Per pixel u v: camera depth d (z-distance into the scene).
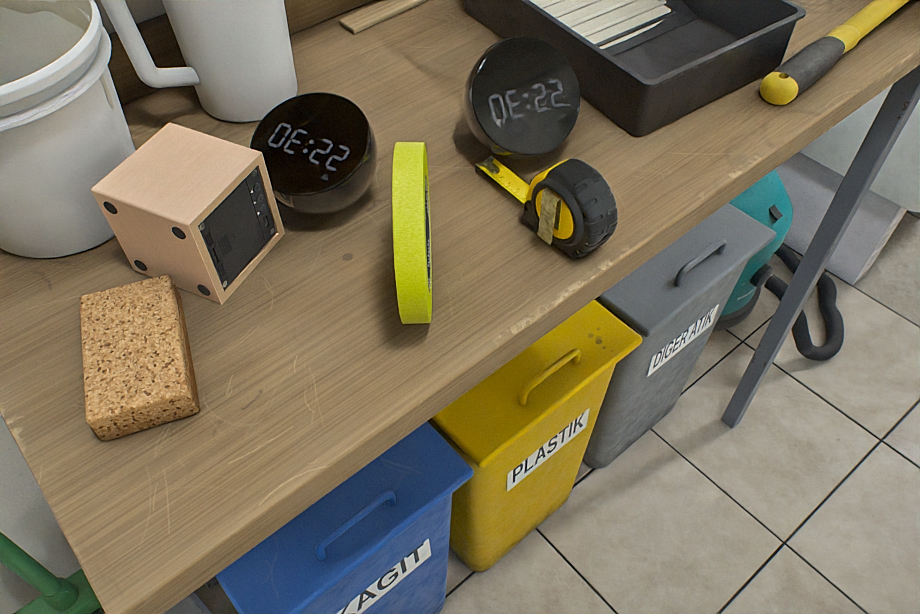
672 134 0.674
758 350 1.340
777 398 1.570
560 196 0.539
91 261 0.584
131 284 0.529
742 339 1.670
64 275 0.575
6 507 0.955
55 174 0.527
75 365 0.520
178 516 0.448
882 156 0.980
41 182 0.525
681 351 1.281
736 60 0.678
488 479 1.014
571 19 0.765
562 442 1.129
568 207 0.538
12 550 0.878
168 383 0.474
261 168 0.542
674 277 1.101
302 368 0.515
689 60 0.743
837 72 0.730
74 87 0.500
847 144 1.544
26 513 0.984
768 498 1.428
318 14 0.795
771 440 1.507
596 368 0.999
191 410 0.486
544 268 0.572
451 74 0.740
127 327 0.504
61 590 0.978
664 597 1.313
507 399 0.969
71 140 0.520
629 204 0.616
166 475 0.465
